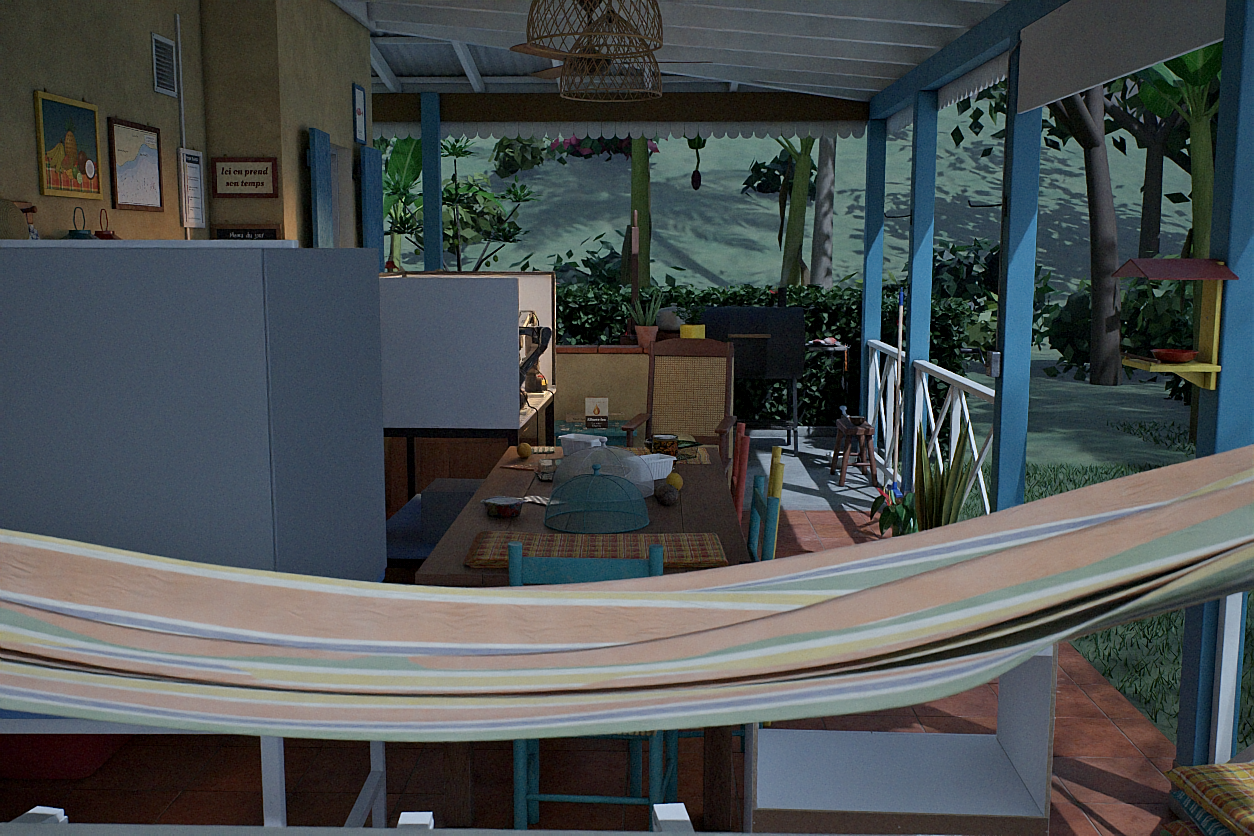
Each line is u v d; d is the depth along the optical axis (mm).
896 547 1637
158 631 1508
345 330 2781
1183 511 1366
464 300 5315
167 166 5237
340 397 2733
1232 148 3196
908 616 1382
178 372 2192
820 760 3037
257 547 2236
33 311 2178
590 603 1560
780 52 7133
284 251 2286
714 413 7506
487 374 5354
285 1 5725
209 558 2240
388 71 8567
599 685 1345
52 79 4241
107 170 4667
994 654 1219
